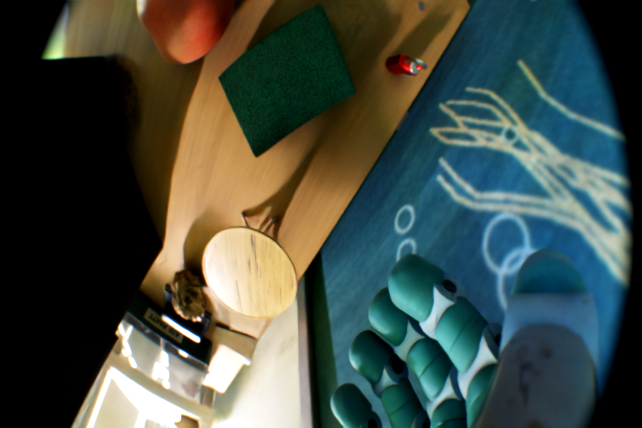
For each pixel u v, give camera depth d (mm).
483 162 114
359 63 154
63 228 59
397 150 233
